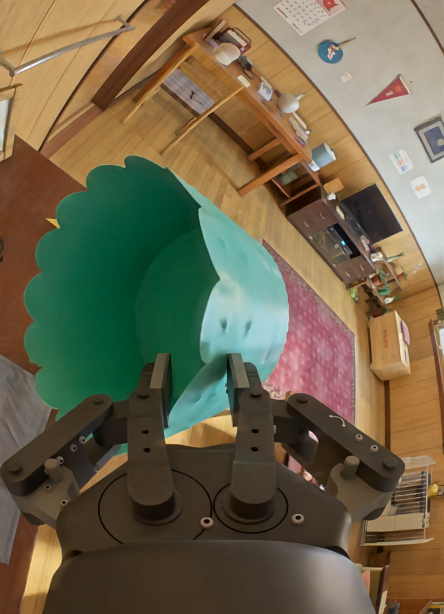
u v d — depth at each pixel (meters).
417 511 2.550
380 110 2.581
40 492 0.081
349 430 0.108
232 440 1.880
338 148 3.063
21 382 0.361
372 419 3.498
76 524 0.067
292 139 2.310
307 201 3.233
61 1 0.380
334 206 3.291
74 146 1.715
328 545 0.063
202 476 0.090
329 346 3.163
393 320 3.945
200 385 0.160
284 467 0.094
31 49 0.460
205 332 0.147
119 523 0.070
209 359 0.158
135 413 0.118
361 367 3.657
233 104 2.900
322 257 3.766
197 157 2.616
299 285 3.098
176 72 2.007
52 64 0.625
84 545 0.061
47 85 0.724
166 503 0.071
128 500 0.078
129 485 0.075
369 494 0.085
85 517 0.070
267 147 3.122
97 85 2.014
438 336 3.864
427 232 3.592
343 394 3.088
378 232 3.496
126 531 0.068
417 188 3.159
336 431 0.108
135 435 0.098
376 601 1.468
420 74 2.126
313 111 2.793
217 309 0.154
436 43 1.805
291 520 0.073
